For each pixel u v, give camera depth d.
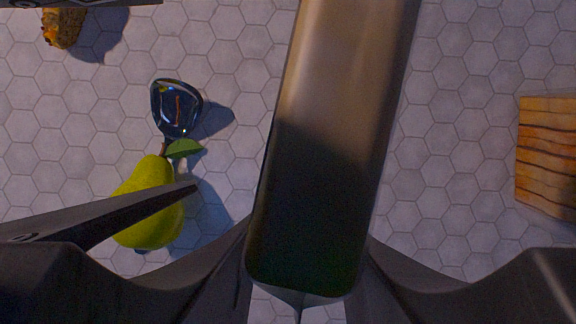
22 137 0.411
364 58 0.077
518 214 0.423
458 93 0.409
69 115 0.409
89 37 0.401
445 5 0.400
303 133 0.078
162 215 0.345
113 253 0.424
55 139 0.411
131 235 0.338
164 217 0.346
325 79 0.078
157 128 0.411
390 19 0.078
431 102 0.410
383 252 0.093
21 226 0.110
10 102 0.407
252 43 0.403
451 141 0.414
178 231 0.365
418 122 0.412
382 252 0.093
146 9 0.399
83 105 0.408
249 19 0.400
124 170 0.415
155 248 0.357
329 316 0.432
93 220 0.099
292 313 0.432
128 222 0.107
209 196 0.418
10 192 0.416
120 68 0.404
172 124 0.404
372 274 0.084
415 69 0.407
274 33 0.402
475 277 0.429
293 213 0.078
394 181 0.418
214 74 0.406
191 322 0.064
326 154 0.078
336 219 0.078
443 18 0.402
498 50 0.405
